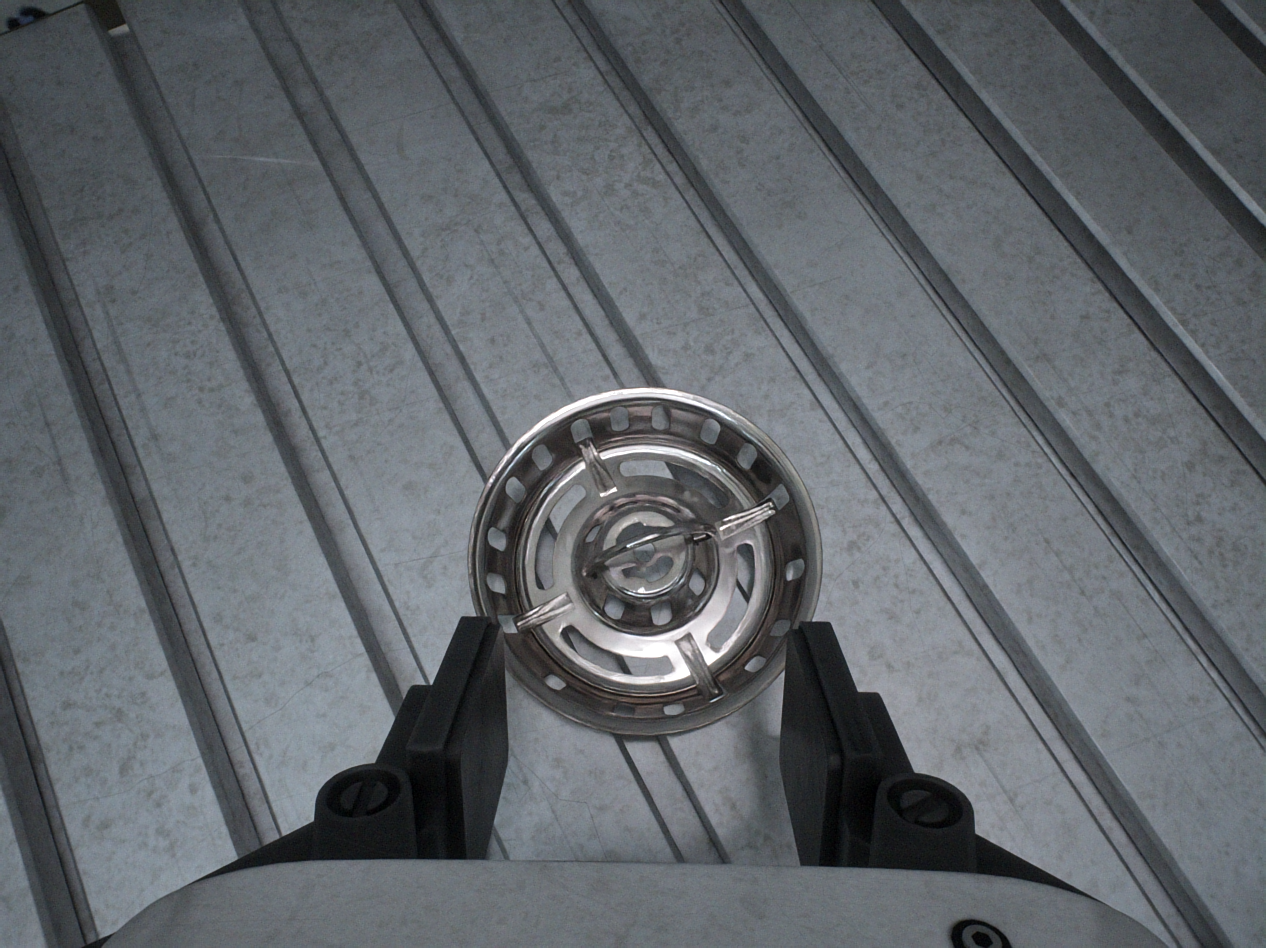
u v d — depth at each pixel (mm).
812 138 265
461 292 250
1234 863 200
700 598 219
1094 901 81
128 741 212
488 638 150
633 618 214
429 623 220
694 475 244
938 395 237
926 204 257
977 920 78
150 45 280
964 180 259
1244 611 218
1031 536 225
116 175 264
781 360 241
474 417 250
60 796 208
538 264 252
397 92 272
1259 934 195
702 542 220
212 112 271
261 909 79
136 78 291
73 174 265
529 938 76
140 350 245
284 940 76
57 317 256
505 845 203
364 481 232
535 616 219
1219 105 266
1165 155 261
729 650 216
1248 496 227
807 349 252
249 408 239
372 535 227
